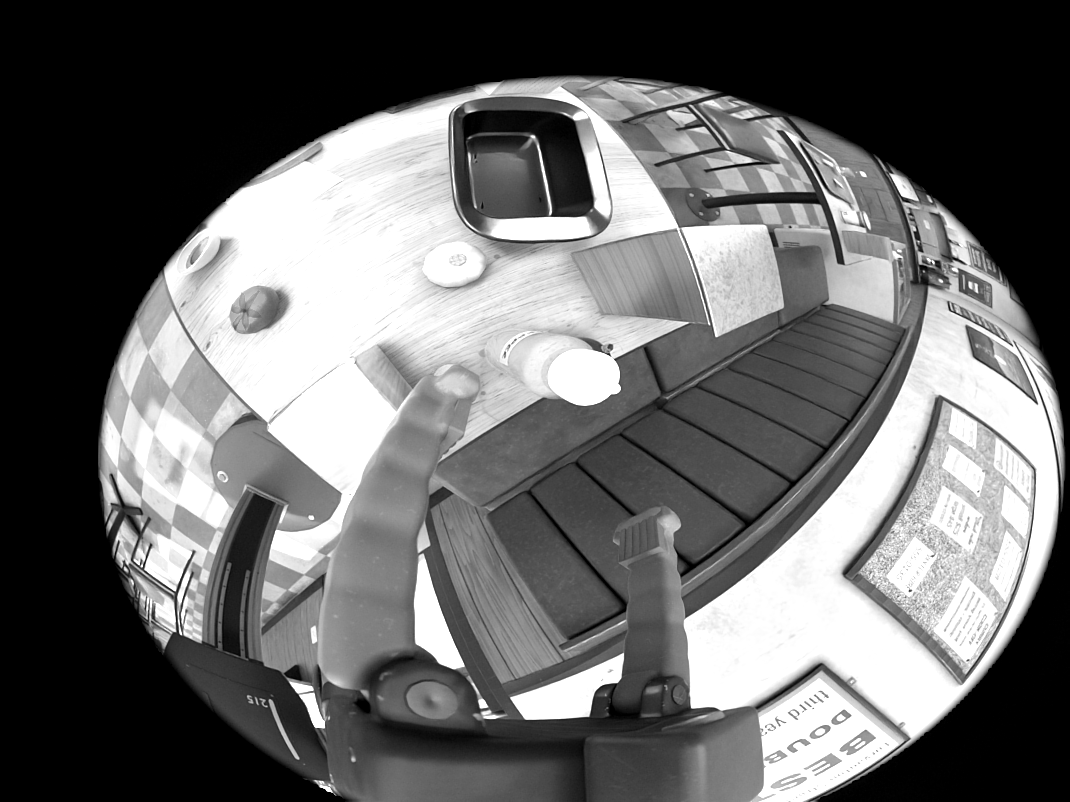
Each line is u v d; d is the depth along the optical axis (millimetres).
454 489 726
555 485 794
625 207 223
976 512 260
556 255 248
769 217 931
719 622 492
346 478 179
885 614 308
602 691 70
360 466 180
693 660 446
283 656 724
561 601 565
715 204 728
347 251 143
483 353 293
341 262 149
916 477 445
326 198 72
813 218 1000
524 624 643
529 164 138
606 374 185
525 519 749
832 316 915
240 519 428
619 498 707
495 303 261
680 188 692
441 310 240
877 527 456
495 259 225
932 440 462
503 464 750
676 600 109
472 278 200
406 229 157
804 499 605
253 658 167
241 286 89
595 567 603
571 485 776
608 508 690
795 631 400
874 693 166
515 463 766
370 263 167
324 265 140
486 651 607
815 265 787
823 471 558
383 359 219
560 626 524
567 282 277
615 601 534
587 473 818
